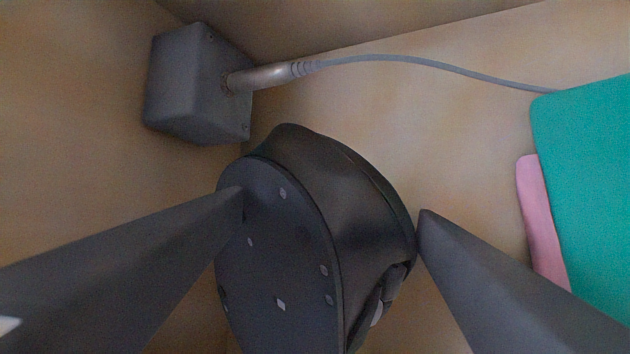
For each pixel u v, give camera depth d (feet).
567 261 0.605
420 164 0.824
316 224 0.395
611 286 0.559
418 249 0.470
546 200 0.671
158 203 0.794
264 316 0.549
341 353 0.438
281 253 0.463
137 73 0.771
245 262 0.544
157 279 0.254
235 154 1.035
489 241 0.735
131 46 0.762
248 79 0.758
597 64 0.716
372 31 0.905
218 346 0.923
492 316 0.258
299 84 1.009
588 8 0.742
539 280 0.271
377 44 0.930
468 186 0.772
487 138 0.775
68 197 0.631
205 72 0.747
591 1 0.742
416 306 0.769
